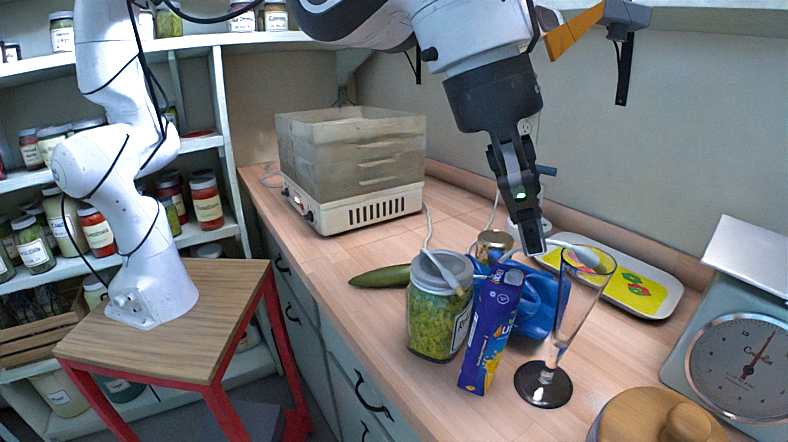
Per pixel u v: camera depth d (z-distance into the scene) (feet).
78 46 1.173
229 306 2.035
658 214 1.774
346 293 1.757
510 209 0.794
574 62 2.028
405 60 3.649
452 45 0.703
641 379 1.096
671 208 1.693
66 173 1.215
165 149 1.757
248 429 2.816
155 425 3.376
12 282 2.134
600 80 1.907
